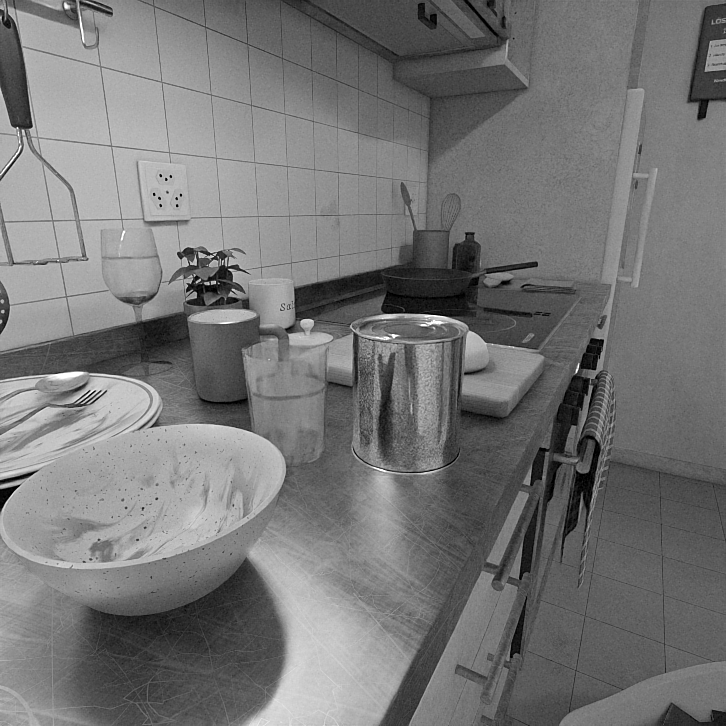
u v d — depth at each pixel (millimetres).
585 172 1431
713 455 2067
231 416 530
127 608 242
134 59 700
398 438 405
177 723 214
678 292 1975
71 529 294
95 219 686
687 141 1834
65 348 667
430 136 1620
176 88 767
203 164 835
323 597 284
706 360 1990
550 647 1300
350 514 361
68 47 621
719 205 1838
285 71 977
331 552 321
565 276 1531
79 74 638
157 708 220
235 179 904
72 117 638
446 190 1641
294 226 1075
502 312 1043
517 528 518
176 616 270
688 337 1999
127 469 336
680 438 2112
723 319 1925
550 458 828
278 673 237
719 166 1808
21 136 533
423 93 1520
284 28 957
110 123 684
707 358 1986
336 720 215
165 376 655
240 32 862
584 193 1446
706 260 1902
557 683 1200
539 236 1538
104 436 431
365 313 1028
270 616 270
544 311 1055
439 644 283
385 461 415
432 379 391
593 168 1418
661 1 1764
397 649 250
